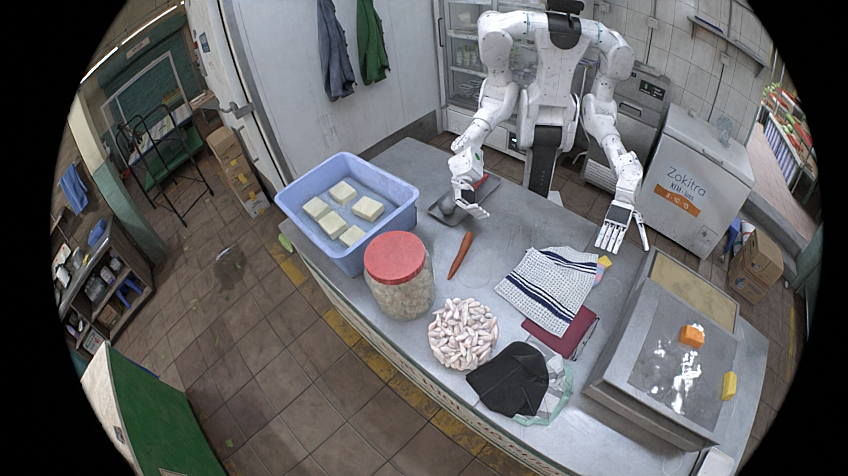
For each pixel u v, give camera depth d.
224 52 1.223
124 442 0.396
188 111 3.004
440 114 2.857
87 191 1.146
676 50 1.451
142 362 1.400
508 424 0.566
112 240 1.356
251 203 2.286
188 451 0.815
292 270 1.983
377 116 2.285
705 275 1.644
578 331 0.694
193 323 1.690
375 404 1.376
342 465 1.145
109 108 2.873
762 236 1.232
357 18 1.593
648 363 0.481
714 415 0.346
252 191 2.244
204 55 1.554
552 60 0.835
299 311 1.765
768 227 1.608
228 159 1.941
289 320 1.722
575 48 0.782
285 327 1.689
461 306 0.693
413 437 1.254
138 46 2.657
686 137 1.359
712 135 1.385
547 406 0.561
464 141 1.026
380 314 0.776
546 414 0.559
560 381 0.591
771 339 1.093
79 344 0.970
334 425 1.294
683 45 1.373
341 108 1.990
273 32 1.304
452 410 1.040
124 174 3.551
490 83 1.042
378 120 2.315
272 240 2.190
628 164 0.831
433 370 0.668
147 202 2.902
